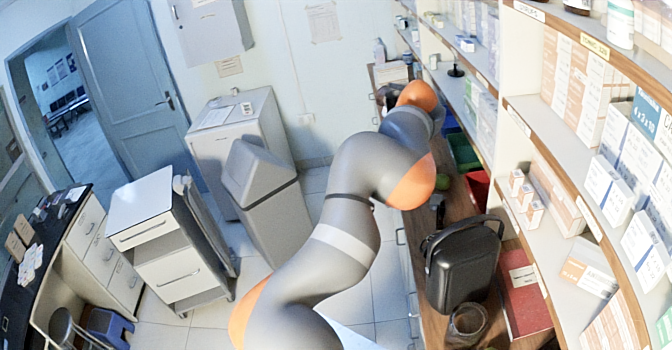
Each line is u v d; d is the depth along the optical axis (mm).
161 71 2241
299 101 2625
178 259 1633
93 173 3874
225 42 2038
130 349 1681
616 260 312
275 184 1827
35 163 1555
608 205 362
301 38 2312
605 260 473
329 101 2633
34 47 5544
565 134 539
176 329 1833
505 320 774
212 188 2364
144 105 2413
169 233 1712
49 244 1249
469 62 864
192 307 1854
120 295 1756
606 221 363
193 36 1988
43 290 1368
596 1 437
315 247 612
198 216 1609
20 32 1199
